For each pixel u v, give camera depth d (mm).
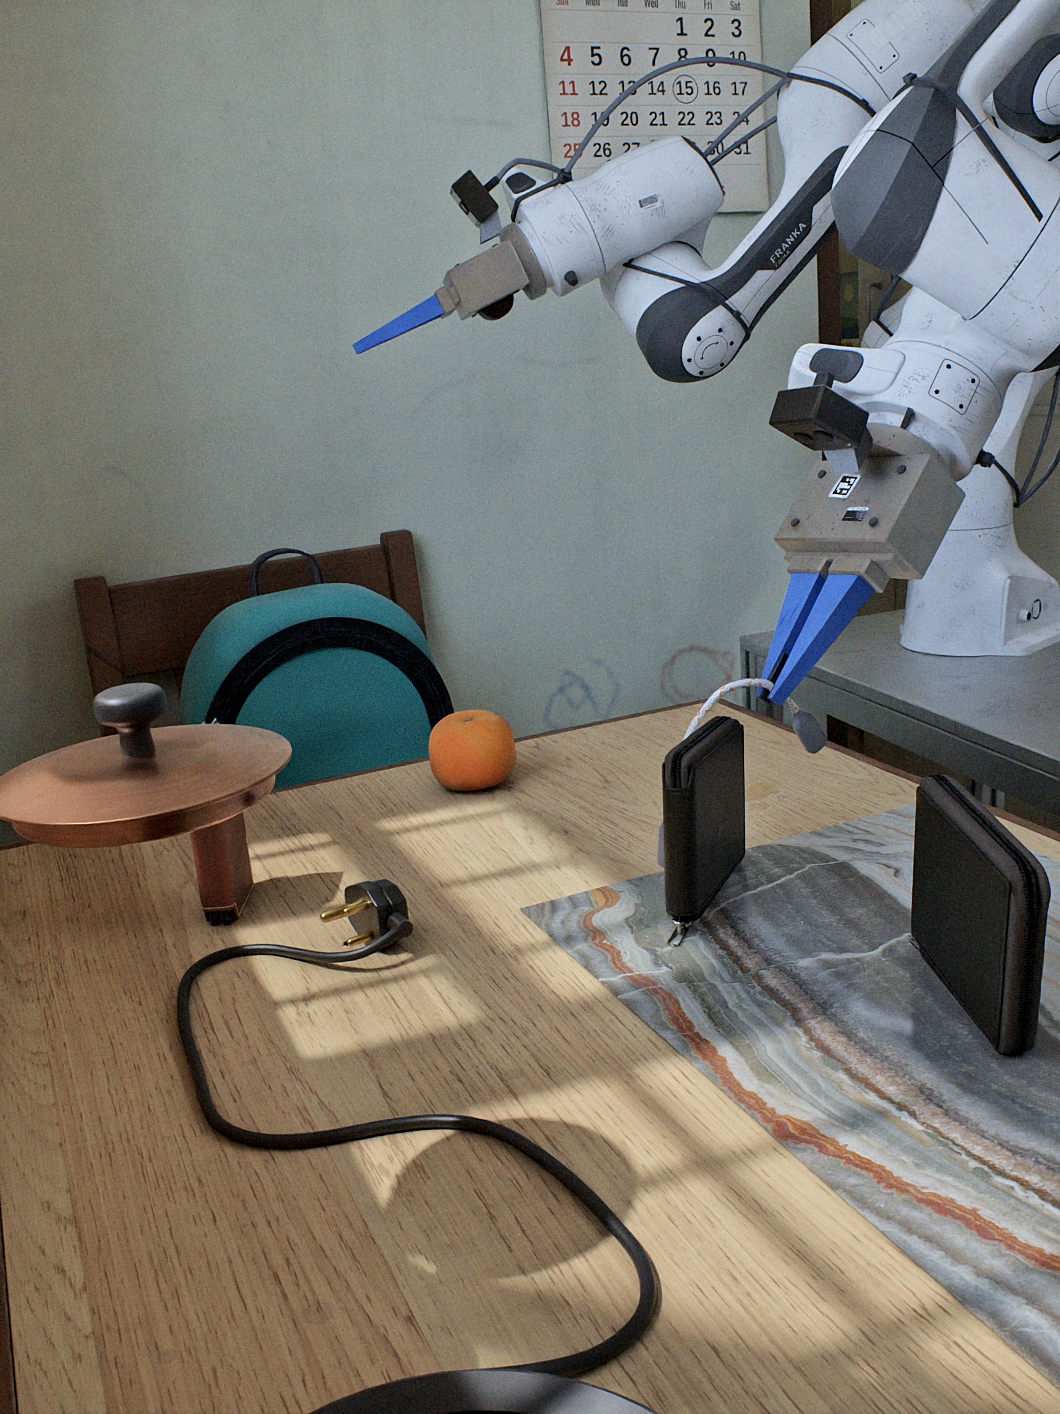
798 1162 527
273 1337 454
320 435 1473
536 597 1631
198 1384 434
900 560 763
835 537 788
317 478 1483
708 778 737
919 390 781
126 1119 597
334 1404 392
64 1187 549
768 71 1136
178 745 439
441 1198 524
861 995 651
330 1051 643
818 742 808
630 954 716
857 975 671
